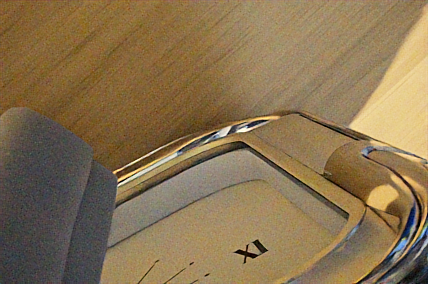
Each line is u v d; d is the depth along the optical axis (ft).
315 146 0.492
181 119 0.621
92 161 0.341
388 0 0.631
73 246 0.288
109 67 0.613
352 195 0.380
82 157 0.331
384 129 0.638
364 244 0.339
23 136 0.322
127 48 0.613
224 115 0.624
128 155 0.619
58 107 0.611
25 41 0.605
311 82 0.629
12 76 0.606
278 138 0.535
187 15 0.616
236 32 0.621
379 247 0.336
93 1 0.608
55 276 0.265
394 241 0.321
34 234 0.275
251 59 0.623
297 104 0.629
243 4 0.620
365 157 0.397
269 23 0.623
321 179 0.414
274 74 0.626
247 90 0.625
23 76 0.607
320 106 0.631
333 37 0.628
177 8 0.615
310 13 0.625
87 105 0.613
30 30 0.605
